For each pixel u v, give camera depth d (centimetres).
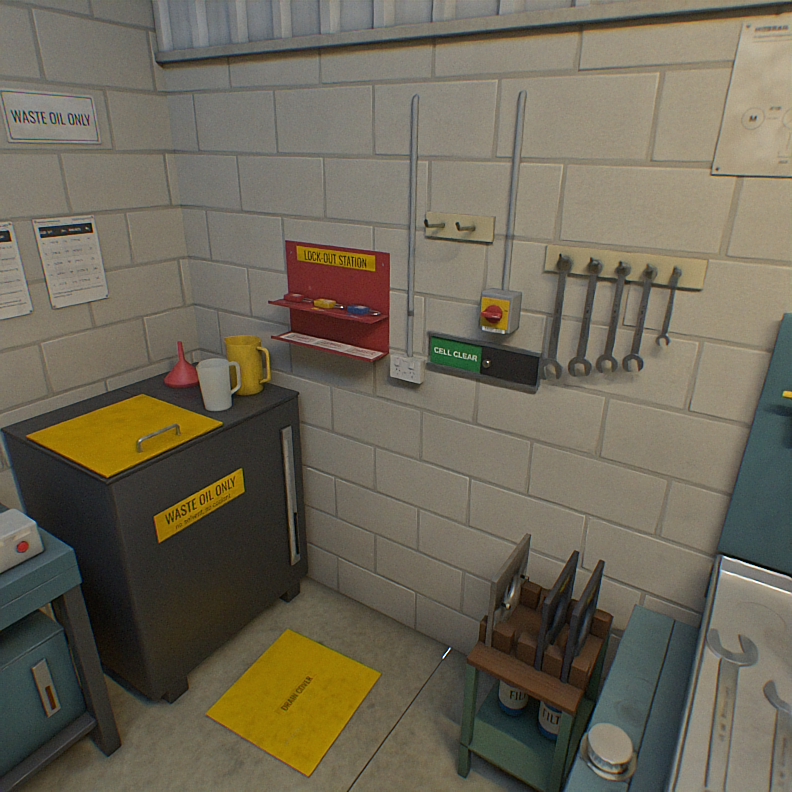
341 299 201.0
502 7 141.5
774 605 141.9
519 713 185.1
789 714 113.3
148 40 205.1
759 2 114.9
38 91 179.3
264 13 181.4
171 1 200.0
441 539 213.4
